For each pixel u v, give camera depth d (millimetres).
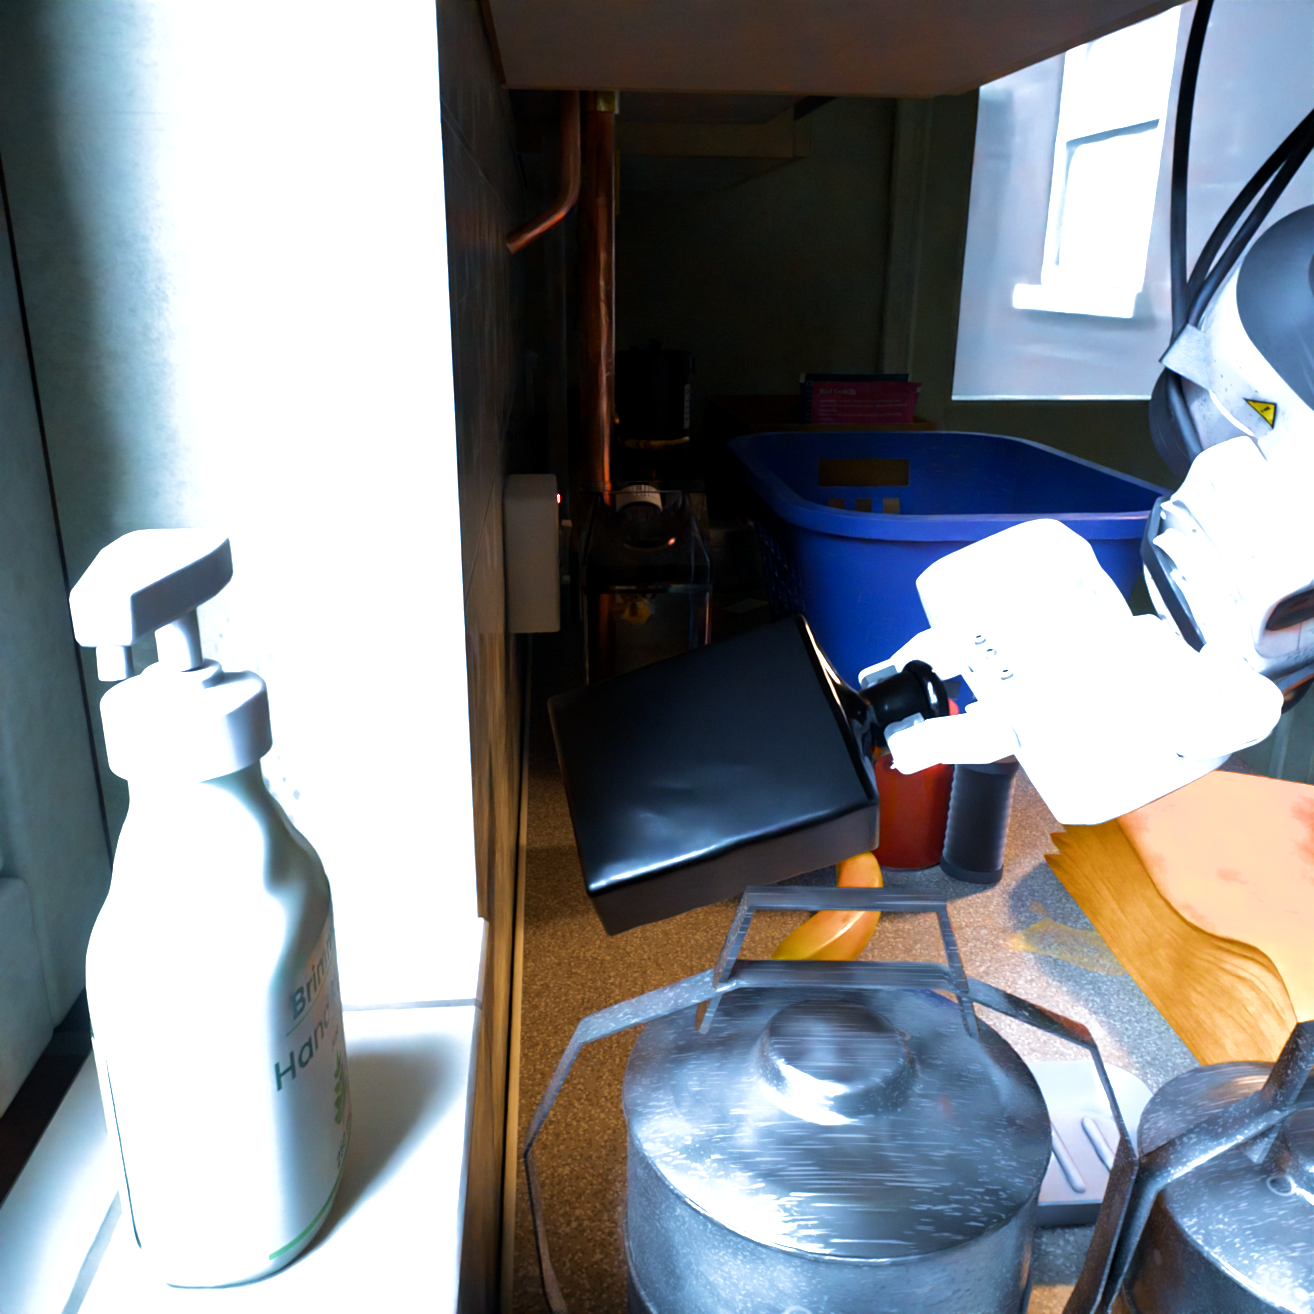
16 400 319
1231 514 421
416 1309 251
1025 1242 316
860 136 1869
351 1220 274
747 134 1230
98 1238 268
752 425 1566
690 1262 309
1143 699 418
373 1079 321
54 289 325
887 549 923
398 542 357
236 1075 237
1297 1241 347
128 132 314
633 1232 341
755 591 1462
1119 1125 343
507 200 927
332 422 344
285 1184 251
